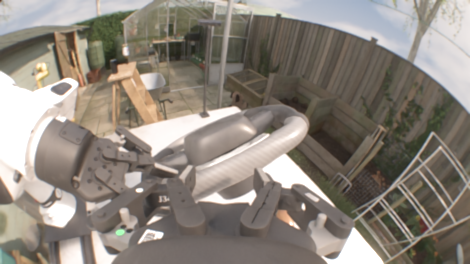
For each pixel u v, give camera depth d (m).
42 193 0.231
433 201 0.868
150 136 0.827
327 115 2.219
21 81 0.567
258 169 0.147
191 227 0.051
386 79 1.315
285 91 2.531
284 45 2.592
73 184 0.091
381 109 1.512
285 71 2.807
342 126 2.063
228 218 0.071
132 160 0.155
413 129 1.150
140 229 0.054
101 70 3.440
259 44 3.124
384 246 1.018
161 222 0.061
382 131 1.565
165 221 0.063
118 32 3.525
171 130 0.891
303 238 0.055
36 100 0.063
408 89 1.089
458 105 0.471
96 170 0.112
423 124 1.006
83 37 2.495
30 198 0.496
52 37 1.064
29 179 0.057
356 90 1.775
